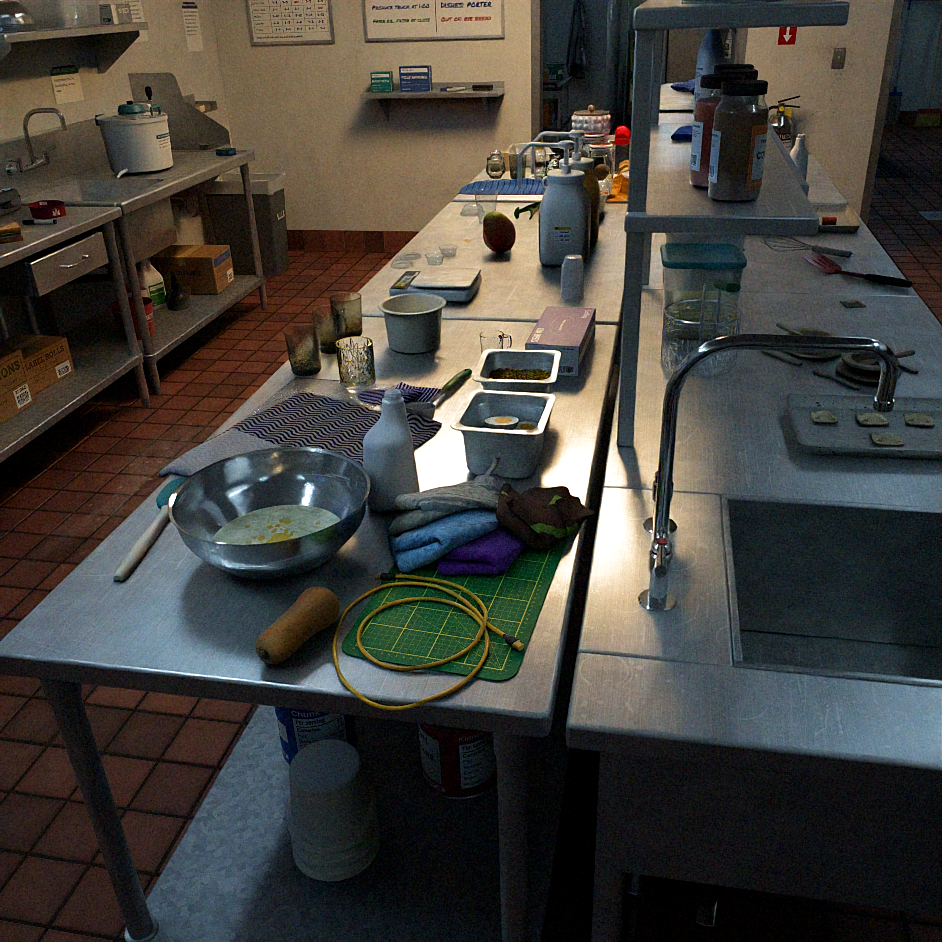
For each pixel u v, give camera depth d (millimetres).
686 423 1779
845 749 1019
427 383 2001
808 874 1148
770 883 1169
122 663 1192
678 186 1668
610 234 3122
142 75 5105
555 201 2689
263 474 1509
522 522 1381
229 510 1471
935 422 1743
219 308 4845
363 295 2591
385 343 2235
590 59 9486
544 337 2031
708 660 1160
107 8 4545
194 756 2268
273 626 1175
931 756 1005
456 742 1718
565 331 2062
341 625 1249
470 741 1722
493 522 1383
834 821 1098
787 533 1529
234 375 4528
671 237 2745
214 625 1258
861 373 1940
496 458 1525
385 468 1466
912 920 1813
